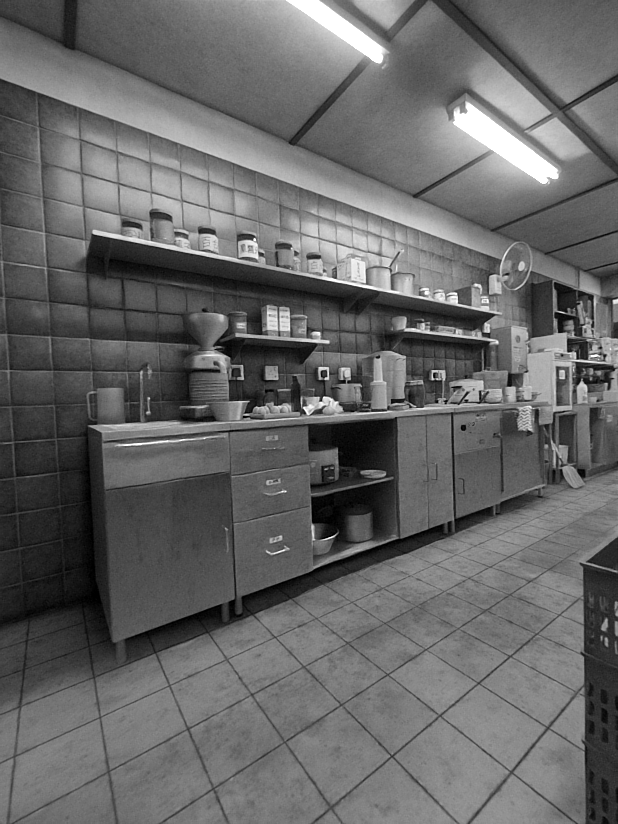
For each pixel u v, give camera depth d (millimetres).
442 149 2512
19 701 1167
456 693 1135
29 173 1622
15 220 1594
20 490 1608
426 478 2252
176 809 838
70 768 943
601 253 4538
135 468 1317
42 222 1649
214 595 1486
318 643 1392
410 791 858
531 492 3381
